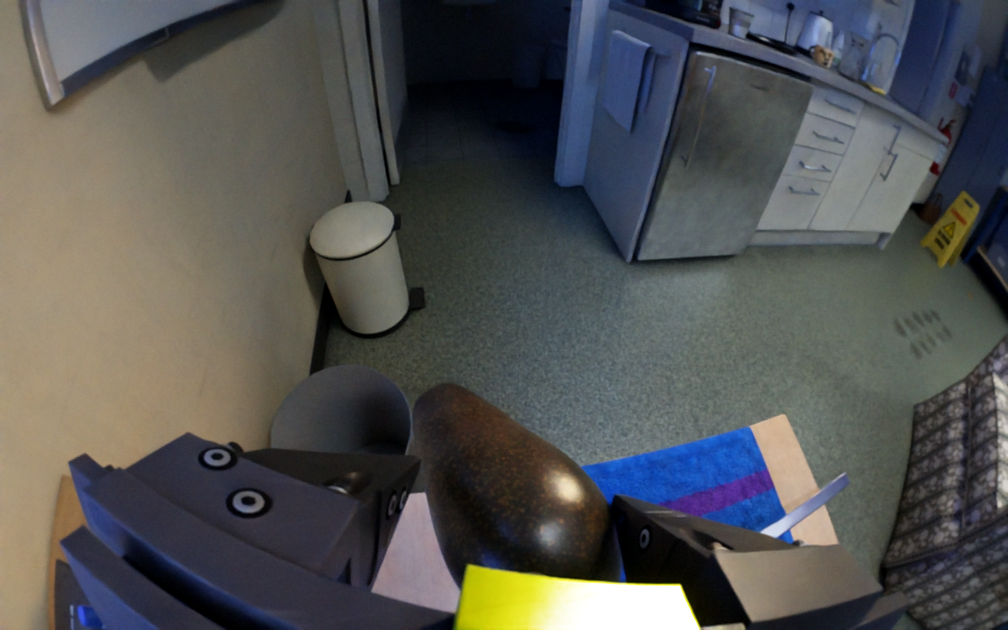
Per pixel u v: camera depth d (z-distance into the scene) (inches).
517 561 3.82
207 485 2.02
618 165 57.16
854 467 36.24
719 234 55.71
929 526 22.40
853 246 68.95
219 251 24.43
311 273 45.61
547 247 61.32
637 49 39.84
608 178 61.68
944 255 67.03
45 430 7.58
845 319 53.52
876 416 40.82
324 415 32.75
